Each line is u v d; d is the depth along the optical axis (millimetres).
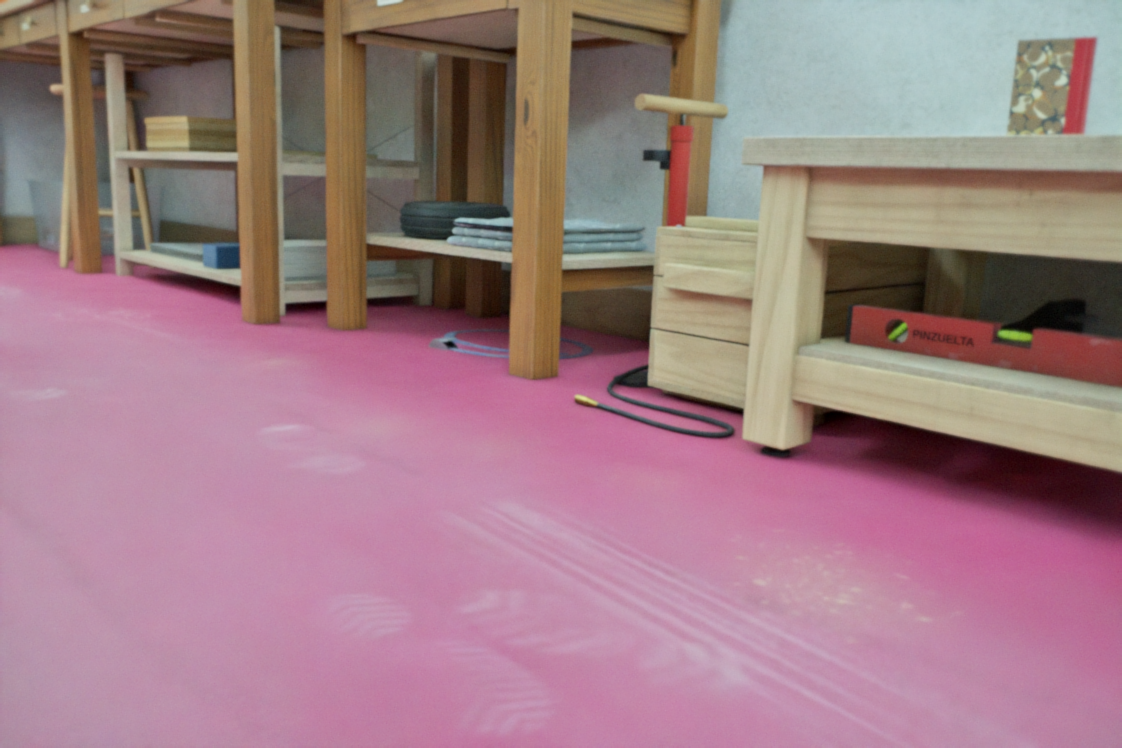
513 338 1829
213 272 2684
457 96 2608
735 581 926
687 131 1768
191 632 785
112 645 760
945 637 826
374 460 1271
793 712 699
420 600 860
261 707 680
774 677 748
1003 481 1280
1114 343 1106
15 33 3478
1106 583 954
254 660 745
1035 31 1606
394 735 652
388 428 1432
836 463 1335
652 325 1688
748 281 1504
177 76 4099
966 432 1146
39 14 3260
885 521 1109
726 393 1586
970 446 1451
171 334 2153
